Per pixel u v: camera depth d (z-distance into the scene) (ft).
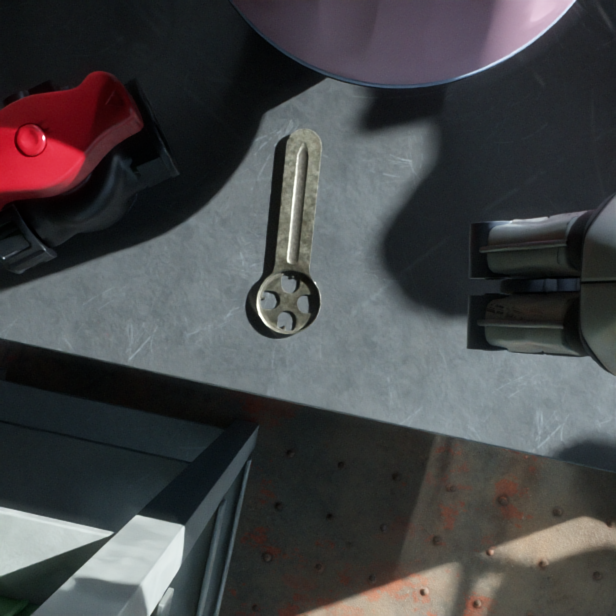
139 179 1.635
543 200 1.784
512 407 1.834
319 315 1.836
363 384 1.846
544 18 1.378
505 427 1.839
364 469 4.831
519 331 1.035
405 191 1.798
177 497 2.550
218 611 4.529
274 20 1.386
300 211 1.805
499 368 1.826
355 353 1.840
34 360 4.871
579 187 1.778
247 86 1.794
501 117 1.771
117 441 4.425
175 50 1.794
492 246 1.054
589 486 4.770
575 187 1.778
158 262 1.843
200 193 1.823
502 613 4.874
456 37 1.322
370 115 1.786
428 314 1.823
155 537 2.071
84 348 1.872
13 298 1.869
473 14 1.261
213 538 3.217
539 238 0.995
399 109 1.781
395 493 4.836
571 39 1.747
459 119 1.777
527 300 1.043
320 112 1.791
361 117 1.787
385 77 1.439
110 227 1.841
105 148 1.486
